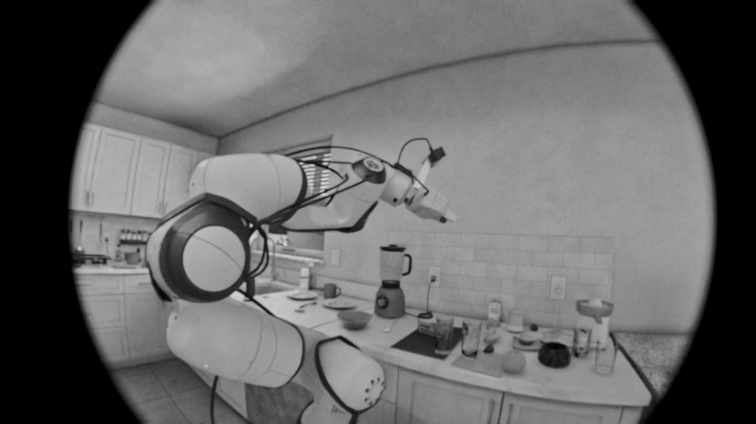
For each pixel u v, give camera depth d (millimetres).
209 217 252
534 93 1296
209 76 1654
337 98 2002
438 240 1502
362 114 1860
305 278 1759
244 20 1155
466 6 1074
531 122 1299
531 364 796
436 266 1498
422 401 854
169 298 321
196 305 283
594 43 1130
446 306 1443
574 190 1175
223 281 249
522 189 1303
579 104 1176
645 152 1004
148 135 2216
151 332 1825
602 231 1095
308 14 1162
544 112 1267
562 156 1213
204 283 234
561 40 1180
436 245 1505
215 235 246
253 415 1329
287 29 1265
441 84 1574
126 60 1259
